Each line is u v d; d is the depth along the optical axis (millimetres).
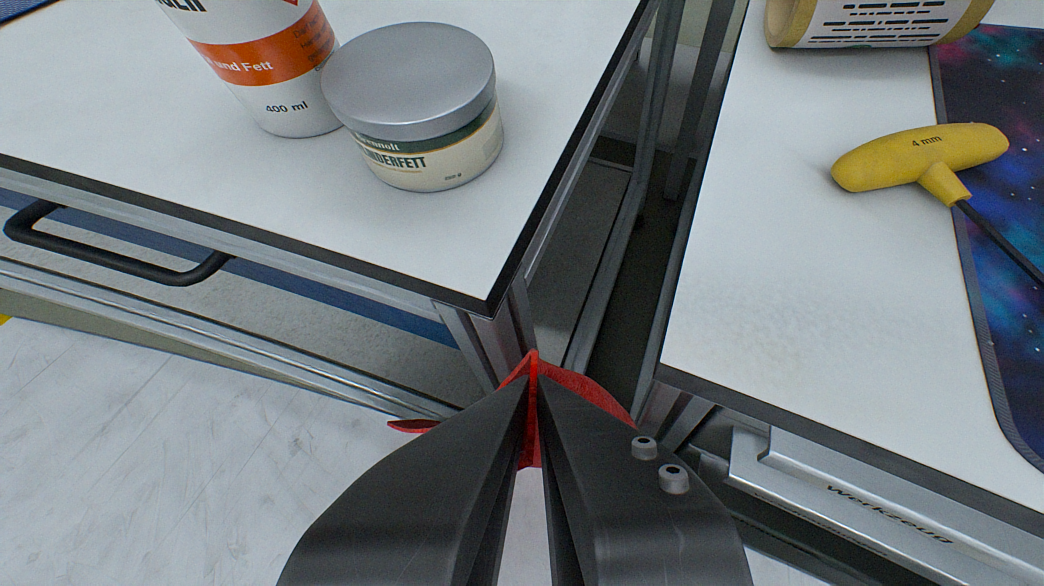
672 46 817
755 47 363
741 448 347
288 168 284
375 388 829
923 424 200
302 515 298
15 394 347
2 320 1134
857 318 227
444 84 244
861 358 215
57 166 284
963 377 212
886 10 315
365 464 312
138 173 281
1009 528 251
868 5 313
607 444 85
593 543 60
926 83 334
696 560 60
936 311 230
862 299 233
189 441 324
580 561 69
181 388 344
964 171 282
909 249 251
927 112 315
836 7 314
